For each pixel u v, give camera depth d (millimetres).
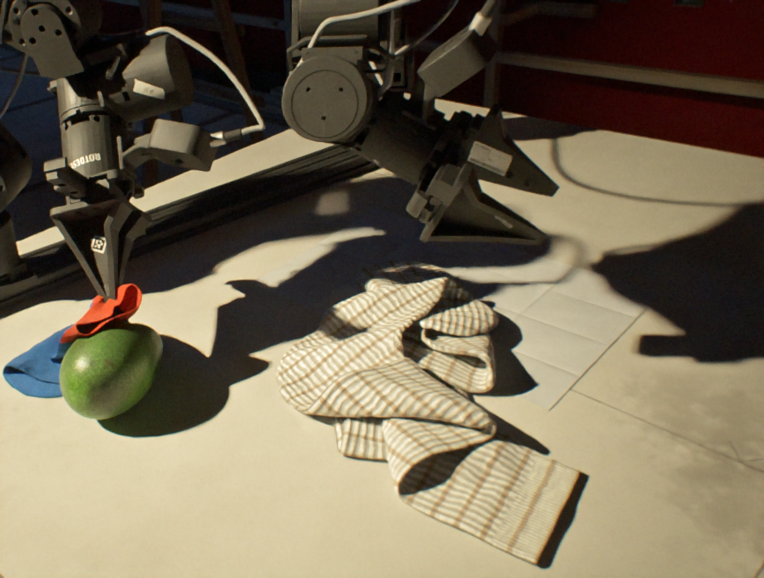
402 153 643
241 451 604
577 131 1112
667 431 597
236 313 771
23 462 614
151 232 892
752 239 826
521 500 539
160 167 3159
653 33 2579
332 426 621
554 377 654
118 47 682
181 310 783
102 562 527
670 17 2531
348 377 611
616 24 2646
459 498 544
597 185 959
